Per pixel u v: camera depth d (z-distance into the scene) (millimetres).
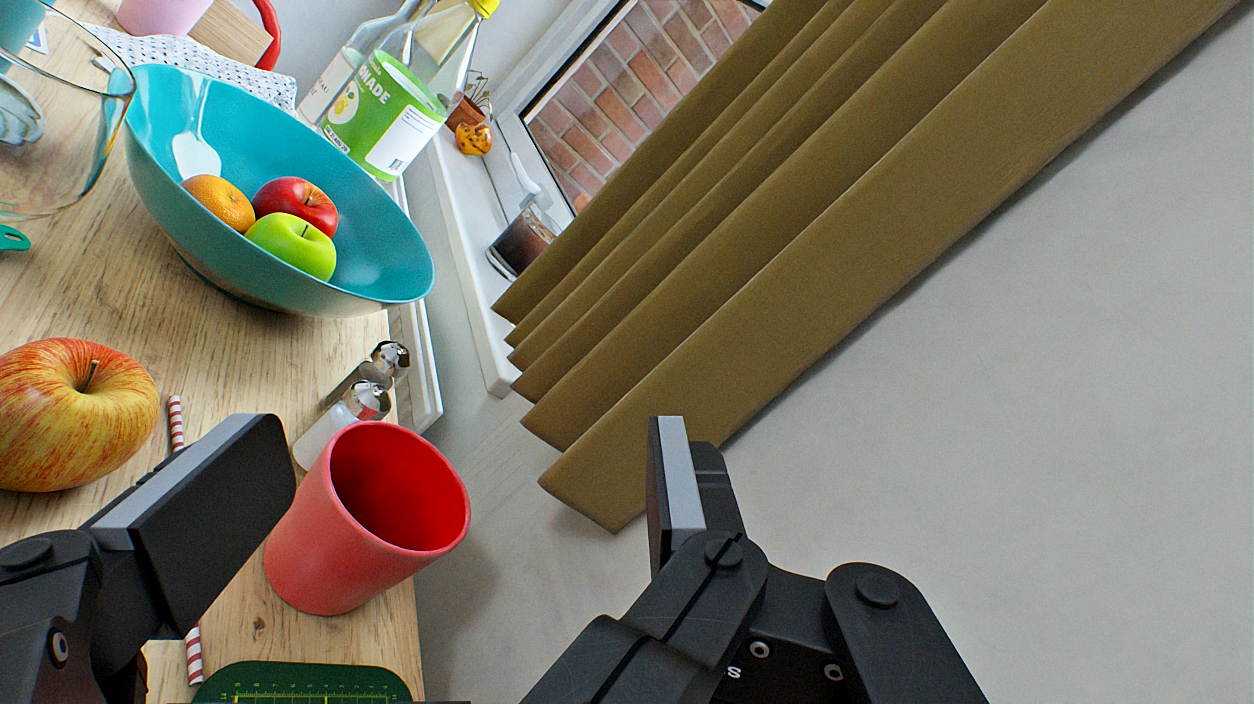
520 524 611
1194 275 344
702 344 421
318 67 1555
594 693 54
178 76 510
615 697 54
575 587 534
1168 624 294
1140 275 360
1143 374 340
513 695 528
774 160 463
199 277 503
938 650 65
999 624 335
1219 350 323
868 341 453
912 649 66
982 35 398
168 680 300
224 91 556
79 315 397
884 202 385
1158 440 324
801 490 439
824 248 395
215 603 341
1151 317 348
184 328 456
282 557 361
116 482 344
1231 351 320
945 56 401
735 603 71
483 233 998
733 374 436
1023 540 344
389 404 446
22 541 78
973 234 435
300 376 516
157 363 418
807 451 448
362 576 353
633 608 70
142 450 368
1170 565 302
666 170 580
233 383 456
